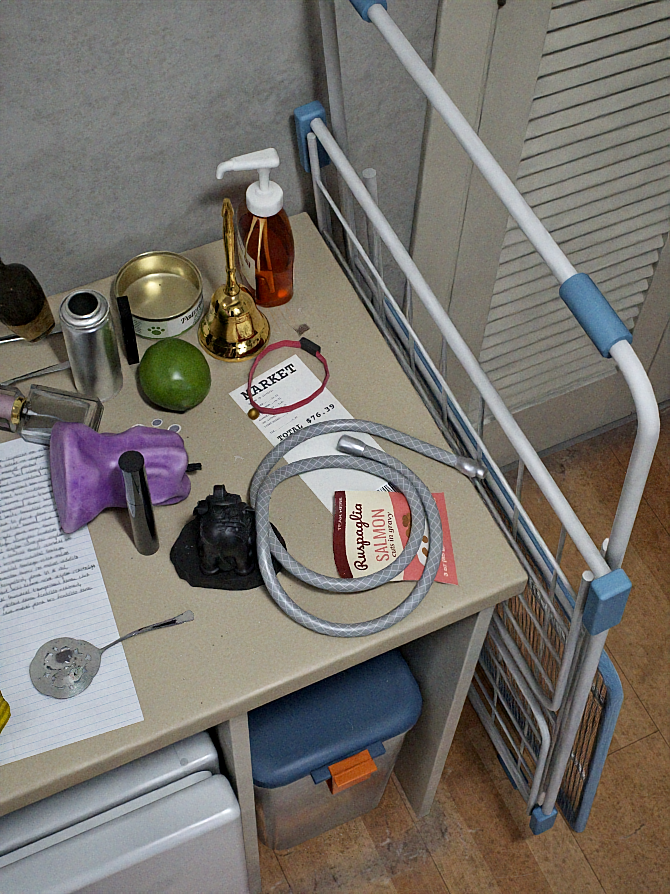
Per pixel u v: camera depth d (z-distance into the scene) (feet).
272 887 5.682
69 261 4.106
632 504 2.882
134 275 4.122
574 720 3.953
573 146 4.896
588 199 5.191
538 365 6.192
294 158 4.191
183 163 3.984
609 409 6.879
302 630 3.520
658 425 2.609
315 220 4.495
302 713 4.829
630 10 4.416
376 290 4.369
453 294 5.289
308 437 3.833
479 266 5.209
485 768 6.011
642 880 5.746
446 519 3.718
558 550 3.383
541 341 6.017
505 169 4.764
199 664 3.456
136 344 3.910
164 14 3.493
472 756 6.041
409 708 4.848
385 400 3.945
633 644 6.379
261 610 3.549
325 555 3.648
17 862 4.066
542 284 5.578
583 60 4.473
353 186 3.781
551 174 4.963
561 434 6.860
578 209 5.261
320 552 3.653
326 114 4.093
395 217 4.684
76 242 4.051
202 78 3.740
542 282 5.576
